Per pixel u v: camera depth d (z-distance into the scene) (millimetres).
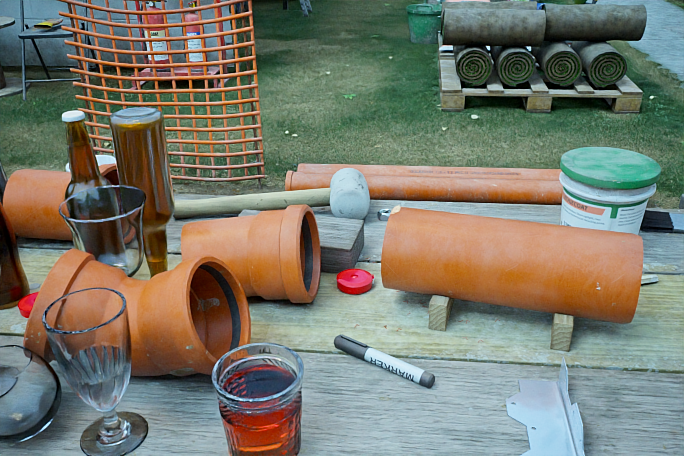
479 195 2849
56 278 716
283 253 836
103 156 1196
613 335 834
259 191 3173
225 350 780
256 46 6040
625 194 956
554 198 2815
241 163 3471
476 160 3460
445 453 667
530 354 804
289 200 1133
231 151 3650
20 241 1089
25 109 4401
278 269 845
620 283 757
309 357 807
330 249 963
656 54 5494
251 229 865
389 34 6355
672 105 4213
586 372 773
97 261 782
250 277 862
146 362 726
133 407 735
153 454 673
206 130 3083
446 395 742
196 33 4624
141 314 711
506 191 2832
